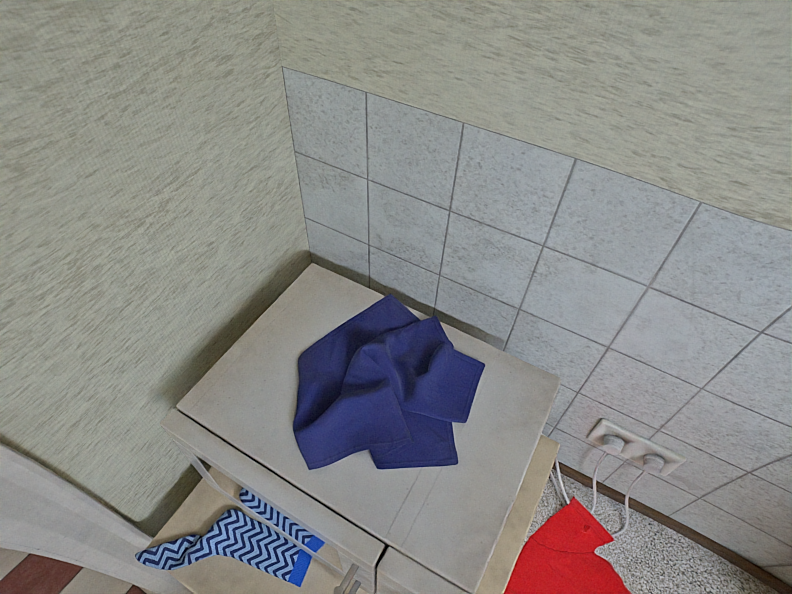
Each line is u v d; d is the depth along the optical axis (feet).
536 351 2.816
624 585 3.003
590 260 2.190
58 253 1.699
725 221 1.745
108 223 1.843
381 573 1.791
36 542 2.133
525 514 2.750
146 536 2.834
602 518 3.329
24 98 1.415
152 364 2.395
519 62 1.757
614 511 3.360
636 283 2.143
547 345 2.731
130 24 1.591
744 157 1.573
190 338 2.582
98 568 2.646
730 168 1.616
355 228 2.909
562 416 3.120
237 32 2.014
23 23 1.364
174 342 2.479
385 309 2.567
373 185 2.581
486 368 2.350
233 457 2.046
